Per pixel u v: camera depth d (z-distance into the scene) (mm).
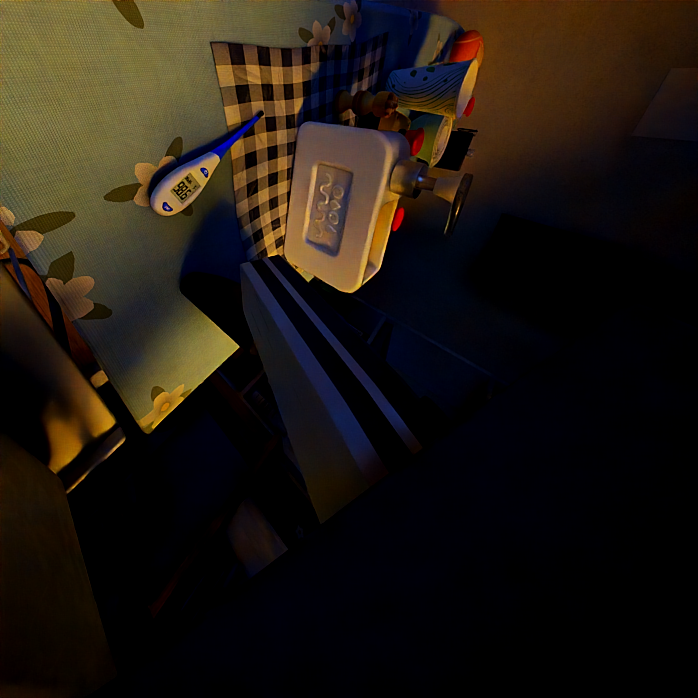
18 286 181
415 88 398
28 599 121
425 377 1626
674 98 708
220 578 904
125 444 1404
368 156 246
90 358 1125
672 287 767
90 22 147
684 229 783
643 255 855
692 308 758
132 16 159
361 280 279
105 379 256
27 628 112
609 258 856
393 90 422
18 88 134
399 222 427
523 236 979
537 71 846
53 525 173
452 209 226
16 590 118
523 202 997
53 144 150
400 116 374
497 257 1026
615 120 785
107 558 925
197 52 193
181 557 1154
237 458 1416
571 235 893
